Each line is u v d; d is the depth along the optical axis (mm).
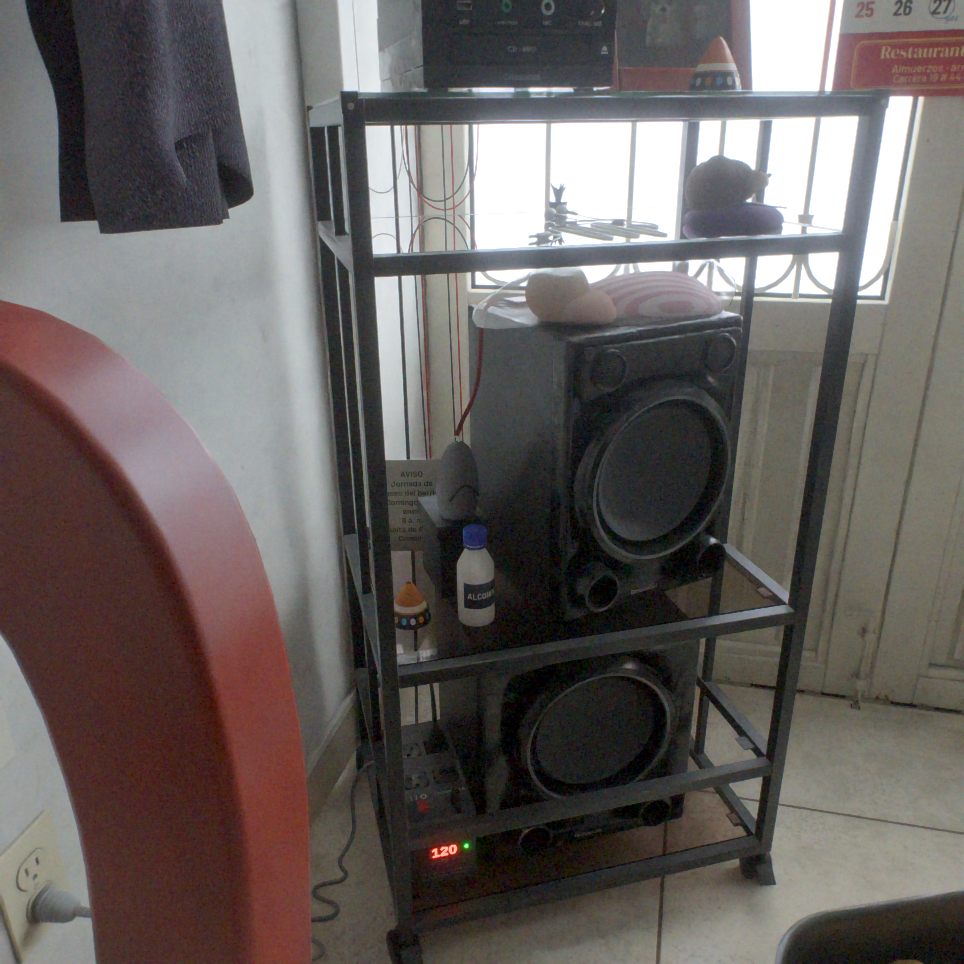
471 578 999
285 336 1147
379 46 999
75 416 153
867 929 609
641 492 1029
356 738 1516
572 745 1144
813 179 1316
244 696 163
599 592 1031
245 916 164
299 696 1287
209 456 172
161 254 868
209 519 164
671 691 1139
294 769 178
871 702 1619
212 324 970
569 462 943
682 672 1131
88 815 169
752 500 1533
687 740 1180
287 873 178
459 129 1402
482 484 1142
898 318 1348
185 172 672
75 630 160
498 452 1082
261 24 1022
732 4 927
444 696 1320
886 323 1355
